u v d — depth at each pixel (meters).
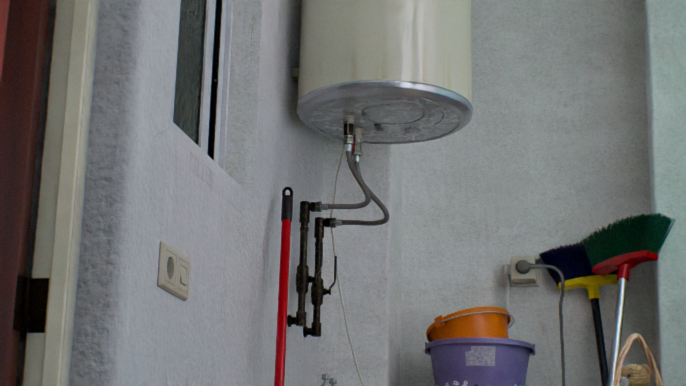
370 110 3.090
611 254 3.369
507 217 3.636
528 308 3.557
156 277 2.225
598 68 3.695
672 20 3.448
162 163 2.272
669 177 3.339
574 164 3.636
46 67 2.204
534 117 3.697
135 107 2.160
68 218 2.069
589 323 3.511
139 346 2.134
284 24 3.184
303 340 3.289
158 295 2.232
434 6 3.056
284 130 3.154
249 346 2.791
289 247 2.903
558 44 3.739
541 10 3.778
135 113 2.158
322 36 3.077
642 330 3.477
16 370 2.021
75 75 2.135
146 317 2.170
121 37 2.192
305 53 3.133
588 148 3.640
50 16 2.229
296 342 3.214
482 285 3.600
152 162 2.221
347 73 3.003
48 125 2.134
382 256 3.480
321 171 3.556
